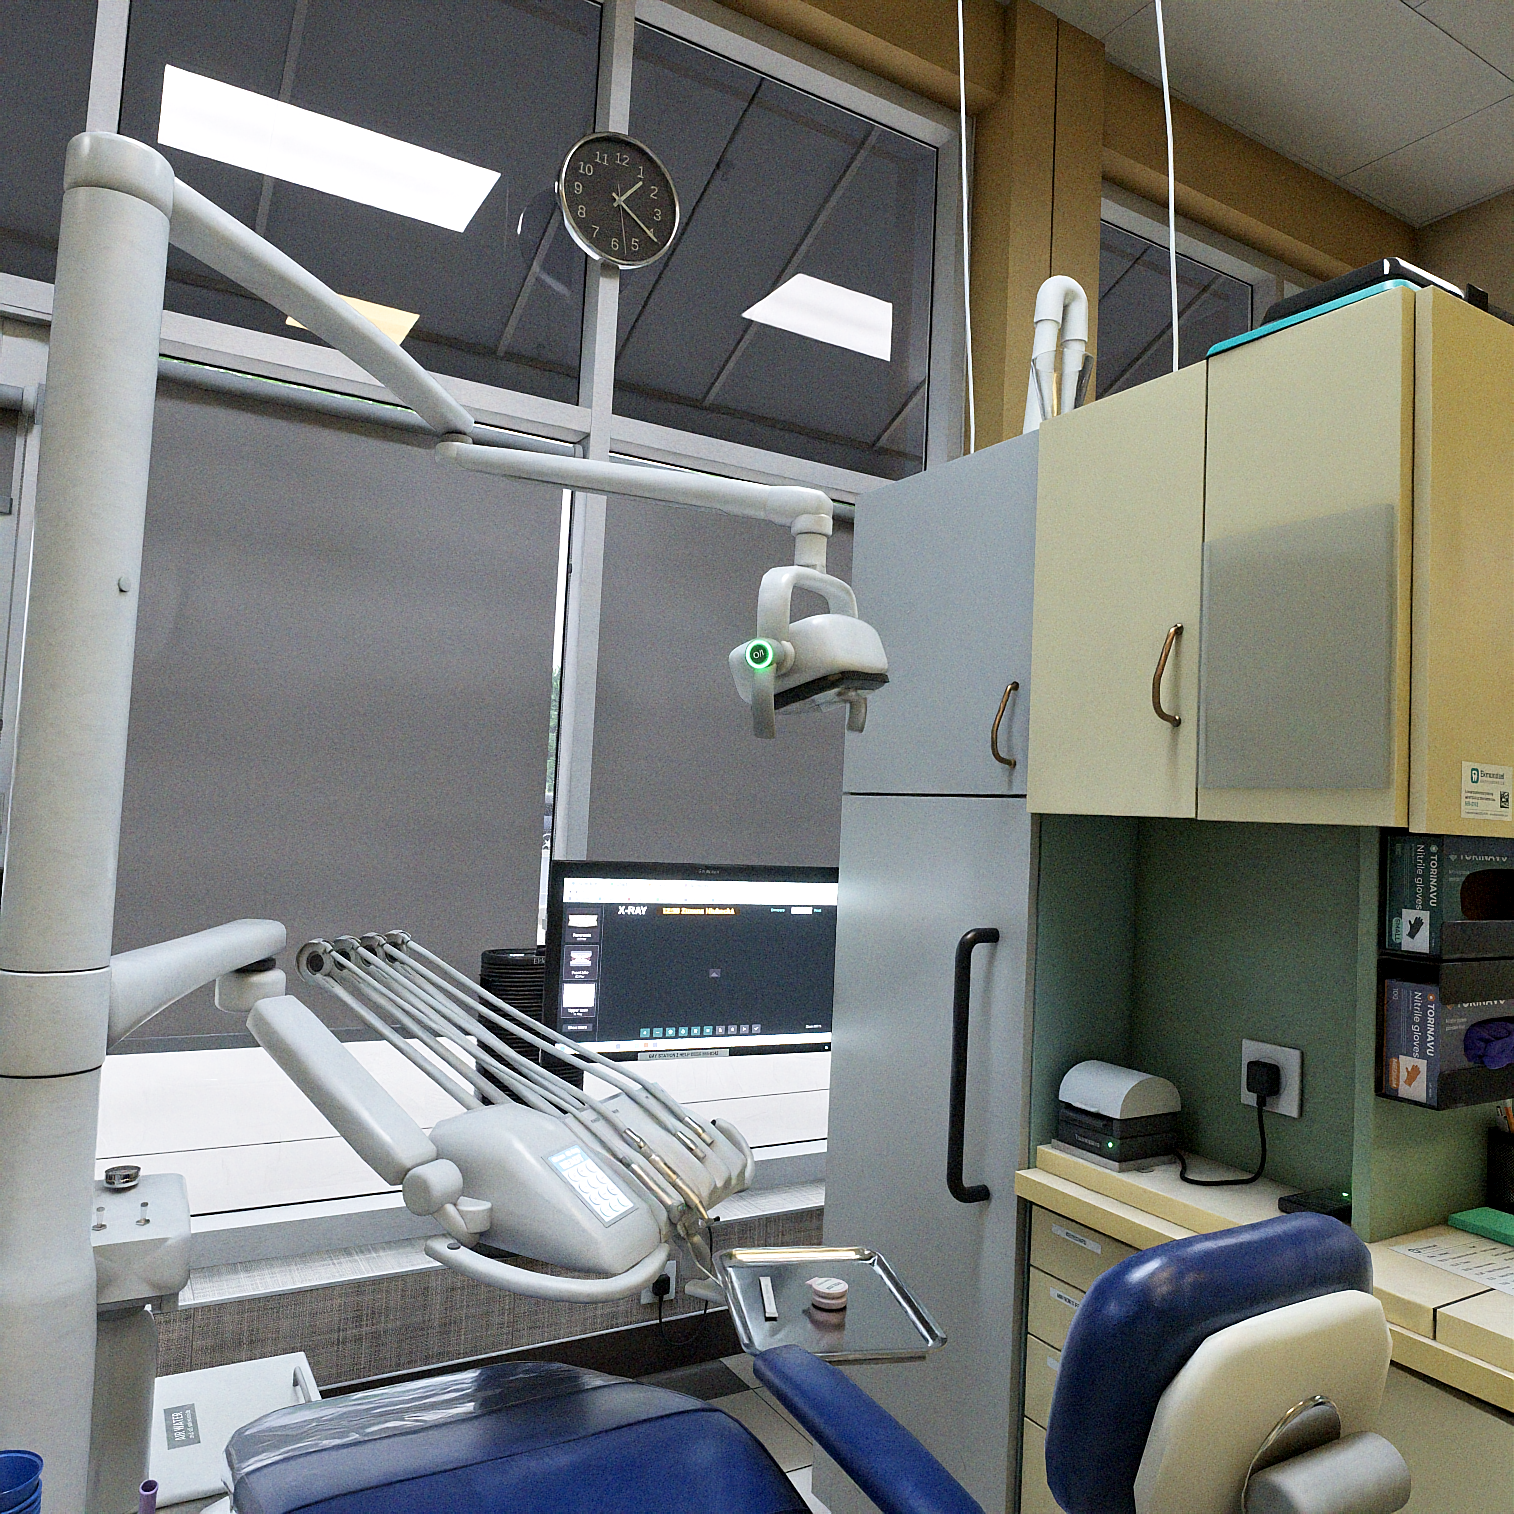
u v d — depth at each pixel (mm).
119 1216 1132
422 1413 1407
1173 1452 424
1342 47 3338
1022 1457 1534
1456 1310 1062
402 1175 1279
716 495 1397
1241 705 1275
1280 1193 1395
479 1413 1367
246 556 2356
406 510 2526
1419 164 3896
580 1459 1159
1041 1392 1499
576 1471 1138
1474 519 1168
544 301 3745
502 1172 1304
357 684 2465
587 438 2696
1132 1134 1473
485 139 3205
